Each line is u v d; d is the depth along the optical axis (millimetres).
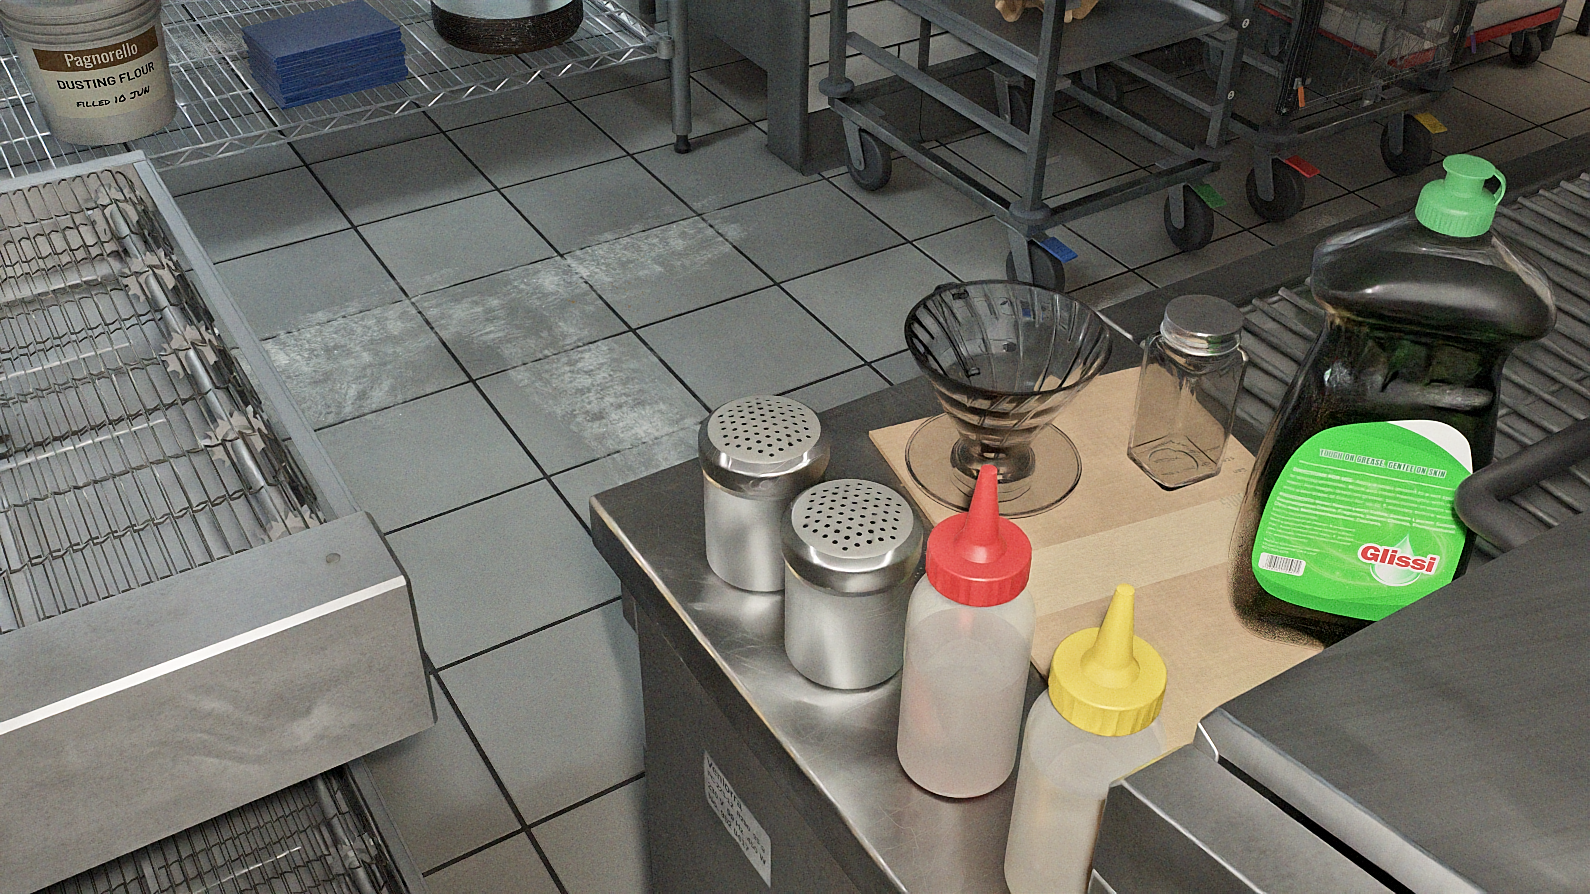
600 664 2017
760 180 3096
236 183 3060
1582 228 1163
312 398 2482
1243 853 465
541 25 2922
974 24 2593
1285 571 768
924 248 2888
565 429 2424
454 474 2331
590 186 3067
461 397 2490
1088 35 2603
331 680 919
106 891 1415
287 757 933
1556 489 910
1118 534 864
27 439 1234
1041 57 2424
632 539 863
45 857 874
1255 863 461
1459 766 468
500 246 2875
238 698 888
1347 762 474
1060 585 829
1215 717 503
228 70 3487
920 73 2803
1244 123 2918
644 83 3463
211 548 1132
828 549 722
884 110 3161
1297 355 1021
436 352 2592
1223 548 855
